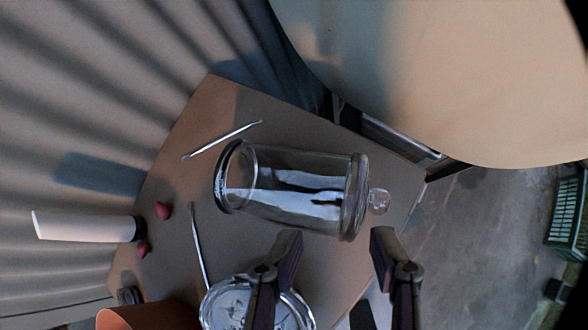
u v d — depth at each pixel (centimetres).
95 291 30.3
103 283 30.8
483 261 62.9
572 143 8.0
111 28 17.9
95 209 26.2
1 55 7.8
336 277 19.8
